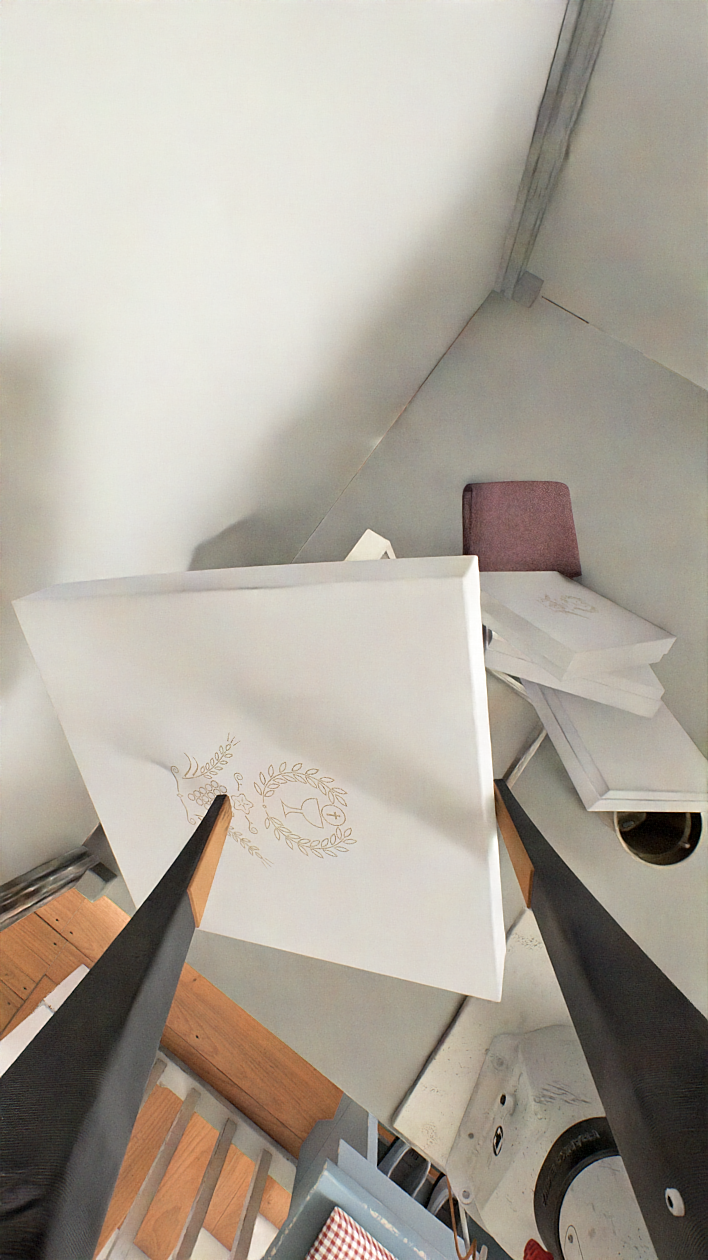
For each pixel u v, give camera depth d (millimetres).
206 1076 1256
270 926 205
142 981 112
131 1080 103
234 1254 975
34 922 1326
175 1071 1242
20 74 152
